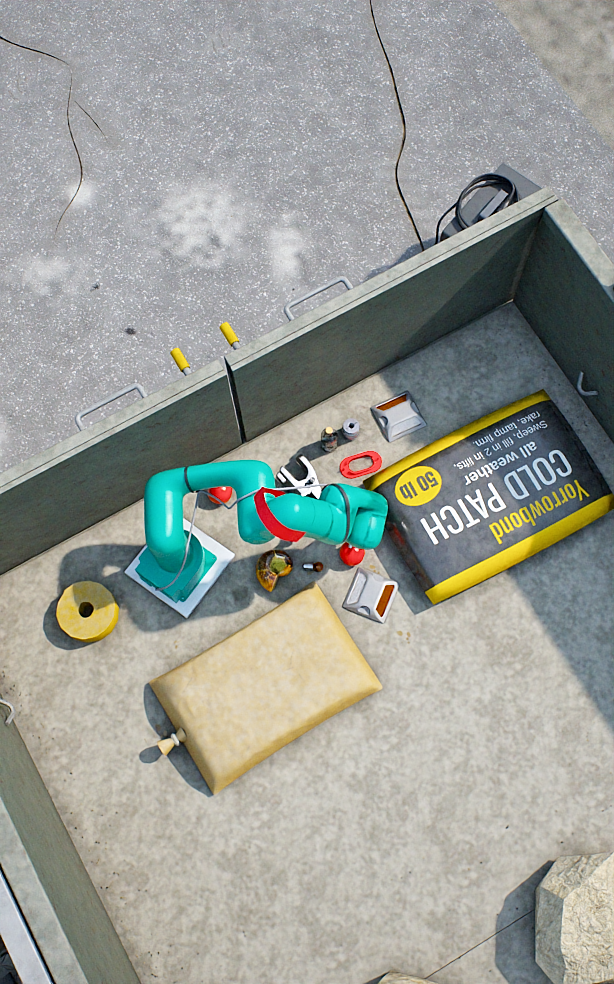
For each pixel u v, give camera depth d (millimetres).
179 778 2333
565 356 2548
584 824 2294
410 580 2457
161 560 2285
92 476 2261
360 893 2258
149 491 2227
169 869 2277
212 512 2512
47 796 2294
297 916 2246
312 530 2143
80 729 2367
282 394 2419
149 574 2379
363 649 2411
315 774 2332
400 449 2553
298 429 2571
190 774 2335
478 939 2228
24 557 2455
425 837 2290
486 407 2582
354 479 2532
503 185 3134
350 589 2449
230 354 2183
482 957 2218
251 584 2459
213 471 2202
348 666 2317
